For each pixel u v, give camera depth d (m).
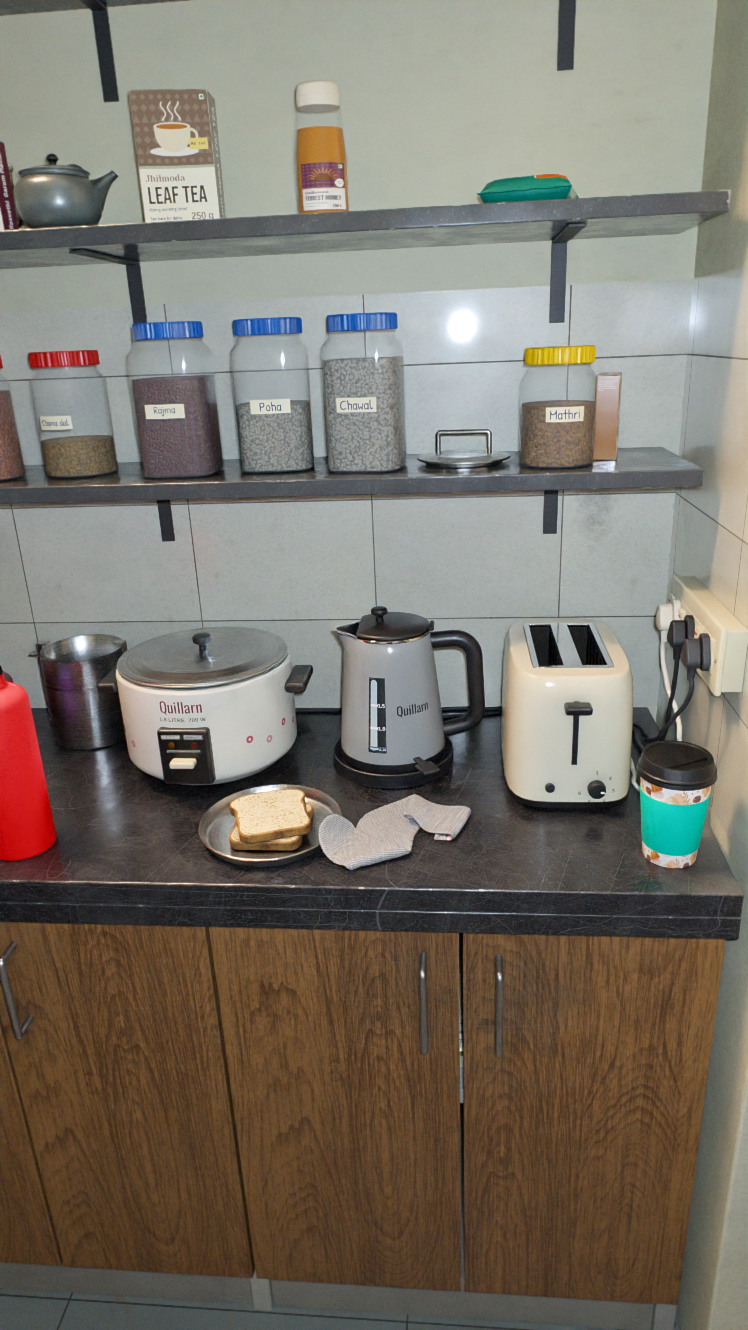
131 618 1.455
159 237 1.019
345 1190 1.207
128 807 1.184
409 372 1.272
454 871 1.012
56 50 1.161
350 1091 1.138
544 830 1.088
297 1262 1.272
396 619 1.206
